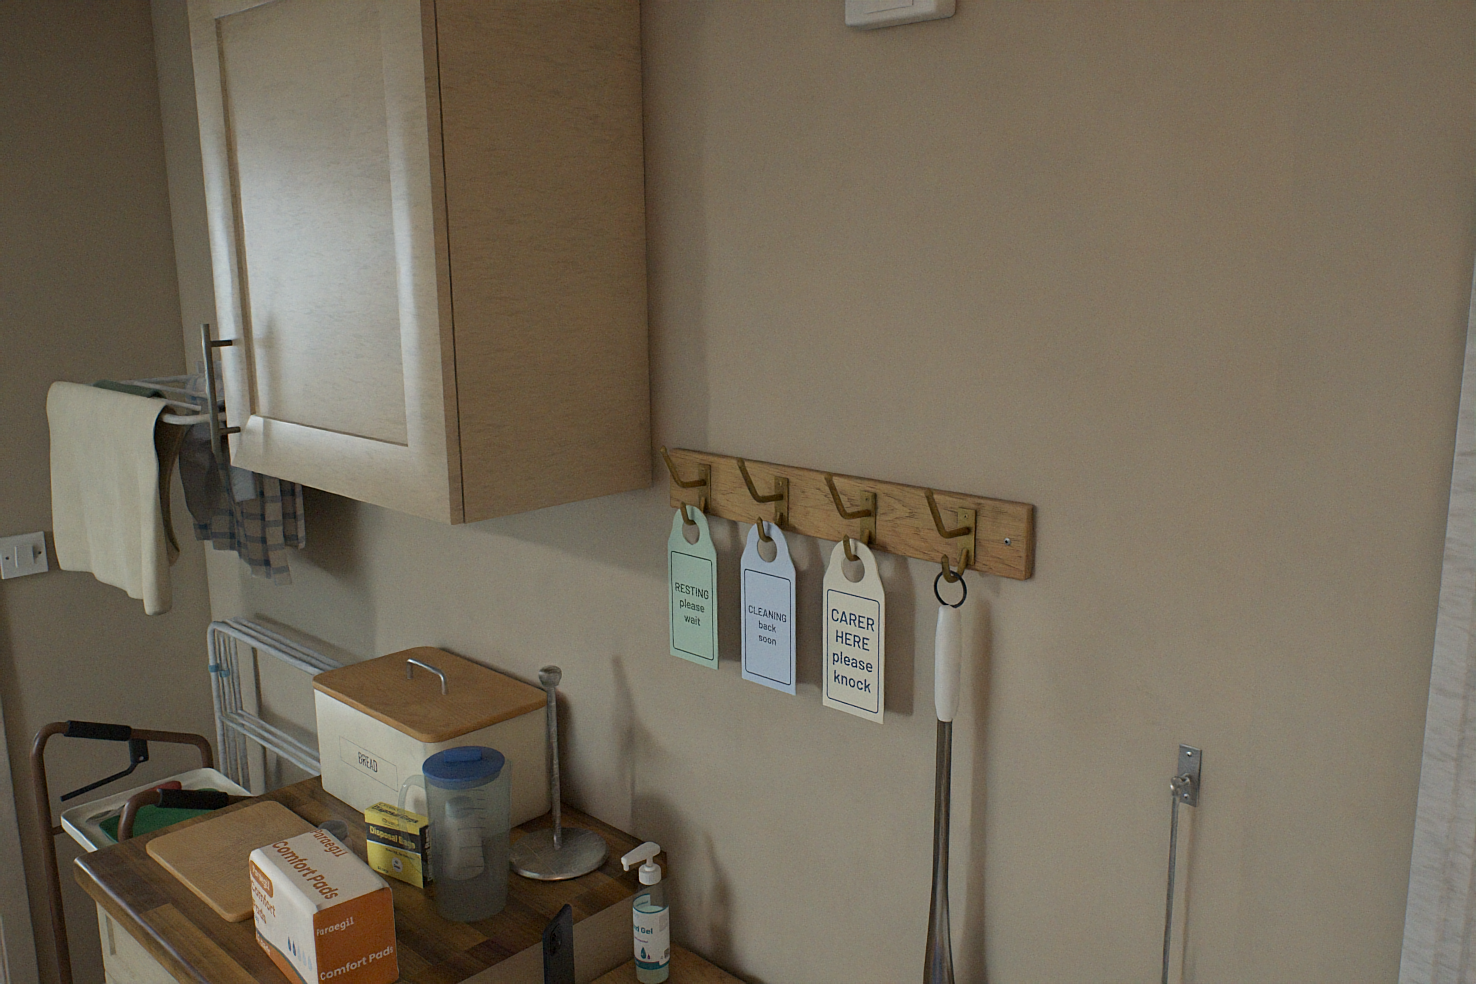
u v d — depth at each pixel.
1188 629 1.185
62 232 2.518
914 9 1.251
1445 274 0.963
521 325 1.506
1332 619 1.076
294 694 2.600
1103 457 1.220
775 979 1.676
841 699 1.452
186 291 2.671
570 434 1.582
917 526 1.370
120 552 2.167
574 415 1.583
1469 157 0.939
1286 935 1.152
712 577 1.575
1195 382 1.143
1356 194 1.013
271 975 1.508
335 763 1.966
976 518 1.313
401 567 2.209
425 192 1.403
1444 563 0.971
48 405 2.306
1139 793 1.248
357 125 1.495
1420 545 1.005
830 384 1.449
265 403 1.782
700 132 1.534
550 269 1.526
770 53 1.437
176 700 2.813
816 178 1.417
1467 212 0.945
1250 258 1.091
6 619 2.538
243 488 2.062
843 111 1.376
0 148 2.420
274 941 1.506
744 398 1.551
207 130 1.763
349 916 1.433
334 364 1.623
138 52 2.576
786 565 1.481
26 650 2.573
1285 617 1.113
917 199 1.326
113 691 2.711
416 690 1.926
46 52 2.455
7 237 2.449
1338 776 1.089
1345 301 1.032
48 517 2.570
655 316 1.642
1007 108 1.235
